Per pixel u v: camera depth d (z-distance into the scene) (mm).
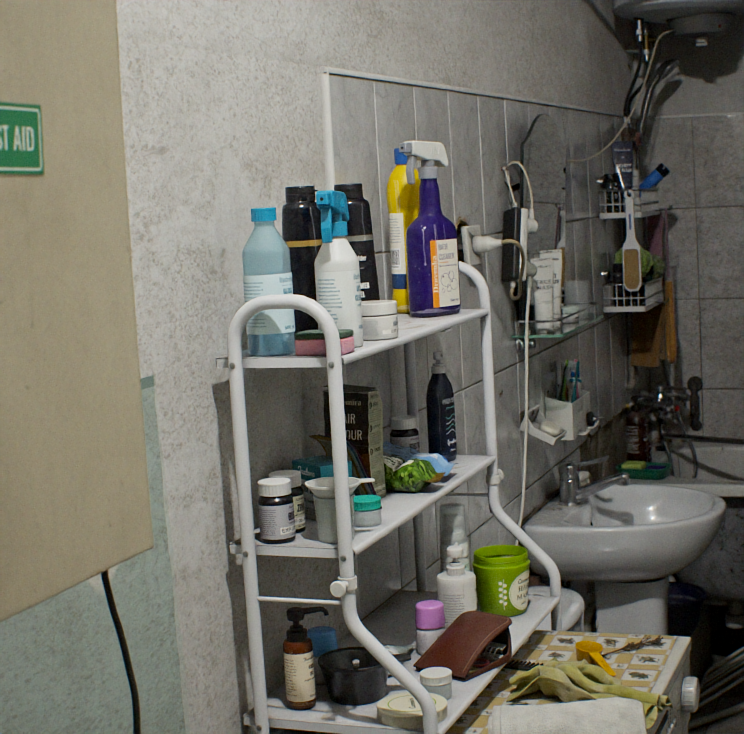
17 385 906
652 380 4905
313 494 2085
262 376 2118
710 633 4765
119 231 1022
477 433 3063
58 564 946
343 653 2102
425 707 1887
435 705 1958
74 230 968
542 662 2315
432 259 2357
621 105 4579
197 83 1933
